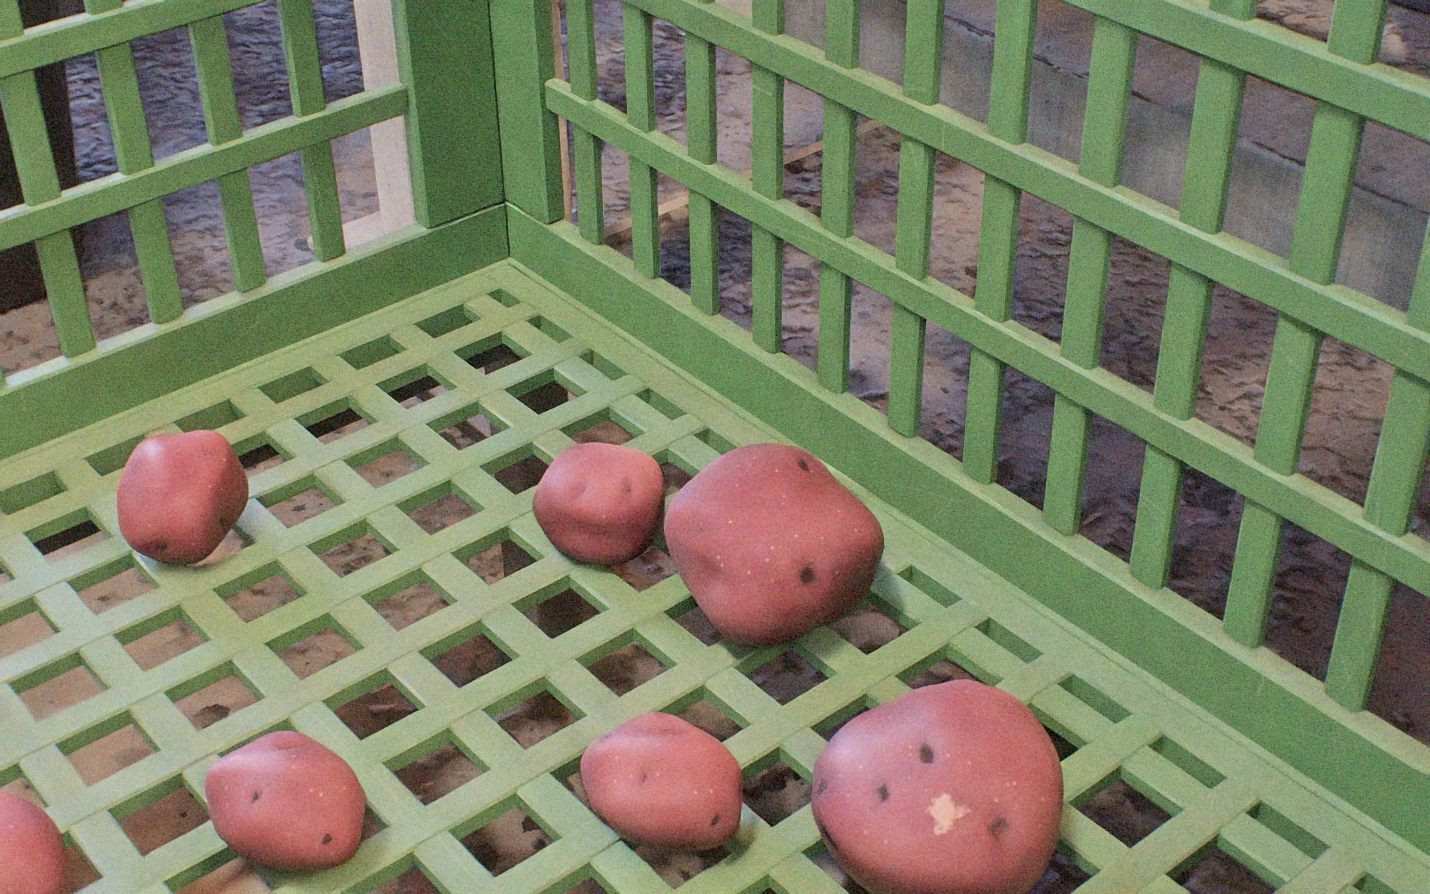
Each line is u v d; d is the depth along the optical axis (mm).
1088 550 544
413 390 725
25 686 547
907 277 559
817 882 477
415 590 911
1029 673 538
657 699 532
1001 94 502
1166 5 447
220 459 578
